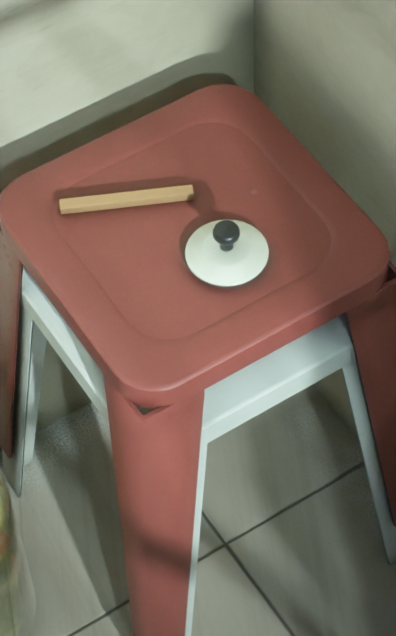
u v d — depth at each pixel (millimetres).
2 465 1911
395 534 1781
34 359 1732
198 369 1361
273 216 1453
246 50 1650
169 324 1389
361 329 1460
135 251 1435
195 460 1449
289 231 1443
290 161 1487
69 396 1922
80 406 1951
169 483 1450
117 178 1484
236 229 1396
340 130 1569
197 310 1397
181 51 1595
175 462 1433
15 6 1428
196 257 1414
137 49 1557
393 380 1549
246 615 1793
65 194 1475
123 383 1361
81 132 1597
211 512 1867
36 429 1932
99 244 1441
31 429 1849
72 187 1479
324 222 1448
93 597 1810
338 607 1795
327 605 1797
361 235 1436
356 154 1563
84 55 1521
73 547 1847
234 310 1396
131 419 1385
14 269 1498
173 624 1622
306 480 1888
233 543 1844
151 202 1461
